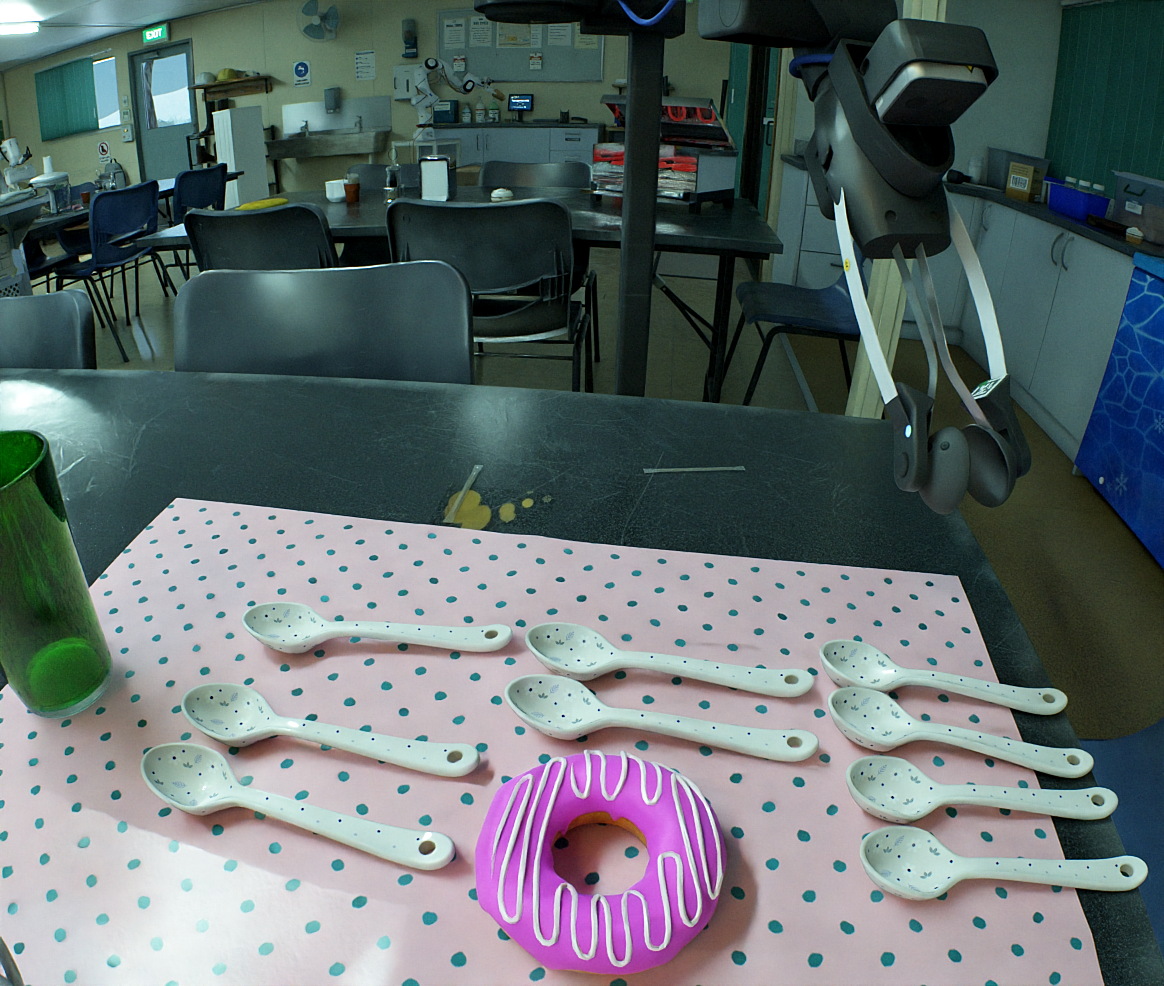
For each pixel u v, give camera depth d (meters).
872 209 0.303
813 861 0.273
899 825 0.285
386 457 0.592
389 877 0.264
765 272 3.948
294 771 0.310
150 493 0.532
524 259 1.573
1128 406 1.761
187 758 0.295
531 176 2.471
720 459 0.600
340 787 0.305
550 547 0.479
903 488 0.286
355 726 0.339
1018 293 2.585
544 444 0.618
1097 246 1.963
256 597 0.424
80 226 6.657
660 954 0.218
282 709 0.344
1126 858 0.241
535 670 0.379
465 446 0.612
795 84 3.368
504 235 1.527
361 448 0.606
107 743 0.310
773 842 0.283
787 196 3.465
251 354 0.929
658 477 0.571
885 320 1.753
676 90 5.586
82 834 0.260
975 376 2.936
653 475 0.573
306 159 6.321
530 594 0.434
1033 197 2.677
